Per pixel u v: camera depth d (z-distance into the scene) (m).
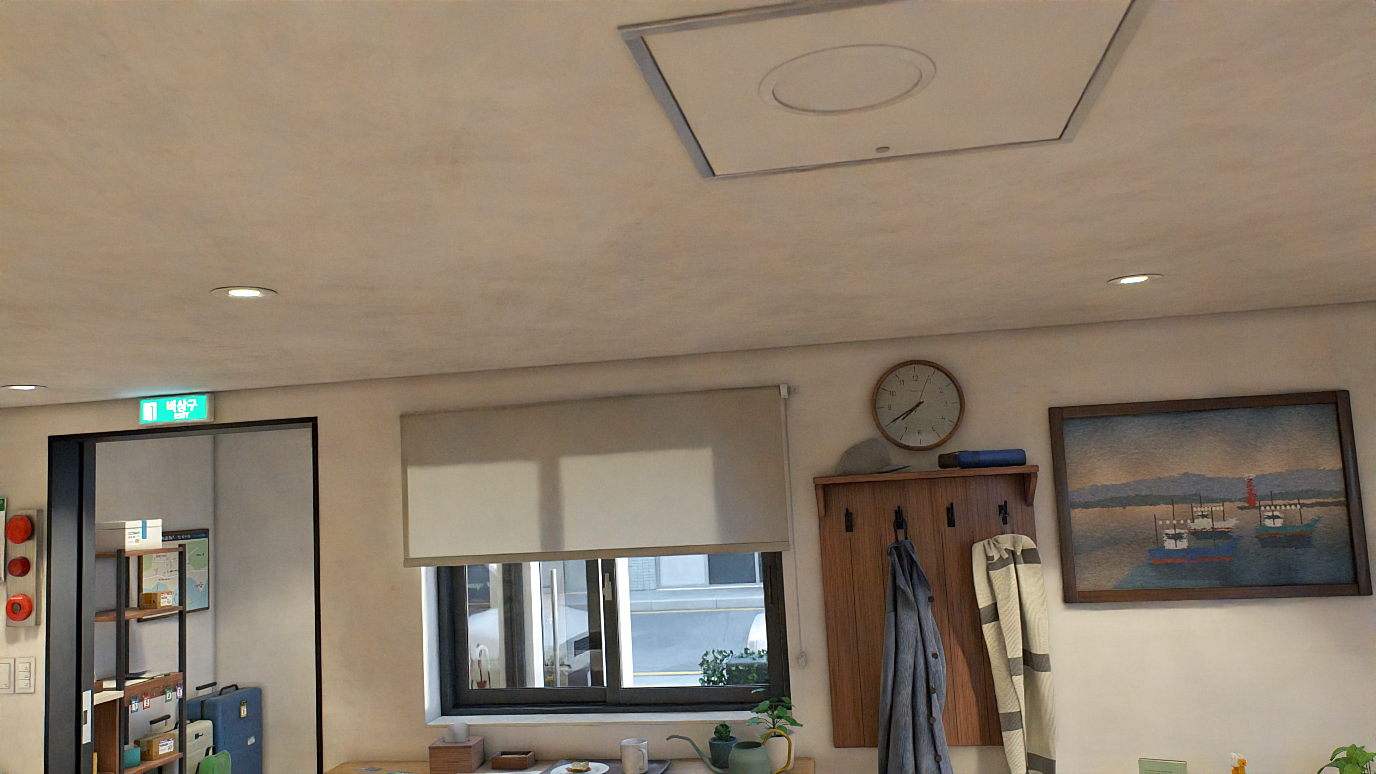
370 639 3.356
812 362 3.185
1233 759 2.753
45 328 2.246
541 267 1.919
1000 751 2.978
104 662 5.754
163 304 2.064
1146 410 2.974
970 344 3.104
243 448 6.809
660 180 1.425
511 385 3.354
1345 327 2.922
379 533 3.386
